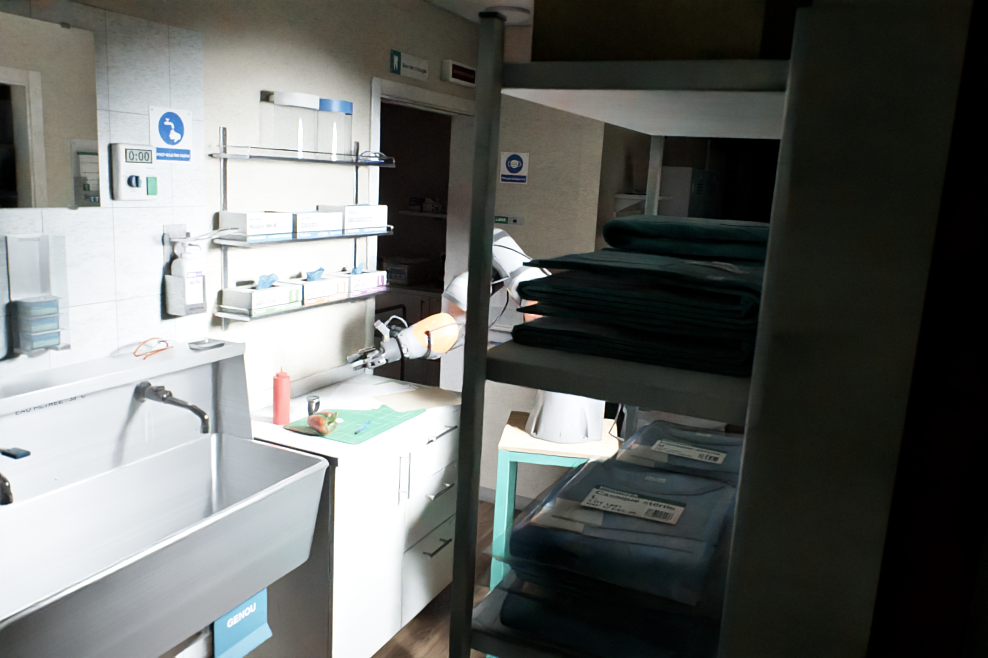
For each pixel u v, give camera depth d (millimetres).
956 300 632
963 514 654
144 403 2177
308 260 2843
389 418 2664
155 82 2136
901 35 536
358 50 2947
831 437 595
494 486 4182
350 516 2424
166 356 2146
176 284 2233
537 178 3813
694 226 1176
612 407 4434
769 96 754
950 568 664
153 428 2217
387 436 2524
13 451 1558
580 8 805
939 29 526
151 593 1727
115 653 1673
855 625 608
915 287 555
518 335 950
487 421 4140
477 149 820
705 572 837
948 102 530
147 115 2127
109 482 2089
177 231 2267
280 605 2500
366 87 3023
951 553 662
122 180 2044
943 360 643
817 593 617
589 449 2457
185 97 2235
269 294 2468
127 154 2045
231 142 2427
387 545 2657
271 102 2563
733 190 7320
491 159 821
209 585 1902
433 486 2911
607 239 1233
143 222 2161
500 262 2660
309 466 2293
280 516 2101
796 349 596
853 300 574
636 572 850
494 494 4187
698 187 4517
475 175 825
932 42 529
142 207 2151
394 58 3162
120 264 2111
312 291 2667
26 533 1883
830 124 563
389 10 3094
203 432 2072
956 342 637
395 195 6240
